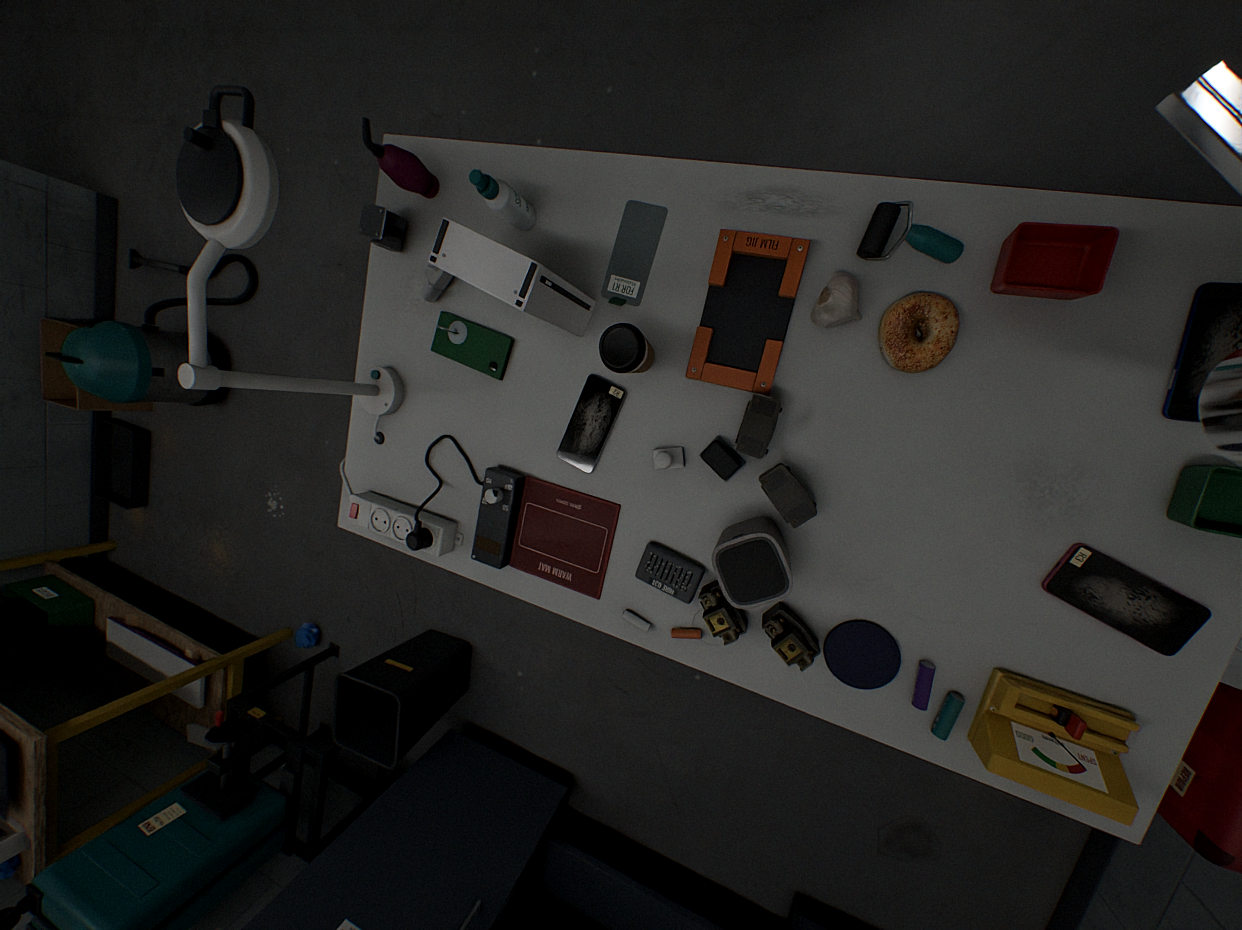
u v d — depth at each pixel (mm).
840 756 1435
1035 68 1133
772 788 1511
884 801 1407
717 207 613
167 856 1308
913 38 1202
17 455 2138
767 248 582
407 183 688
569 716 1724
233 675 1928
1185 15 1044
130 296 2267
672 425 660
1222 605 495
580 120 1493
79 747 1933
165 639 2018
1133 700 527
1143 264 488
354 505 804
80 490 2369
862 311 573
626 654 1627
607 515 699
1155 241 483
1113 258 495
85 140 2258
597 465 702
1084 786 501
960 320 542
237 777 1522
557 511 725
